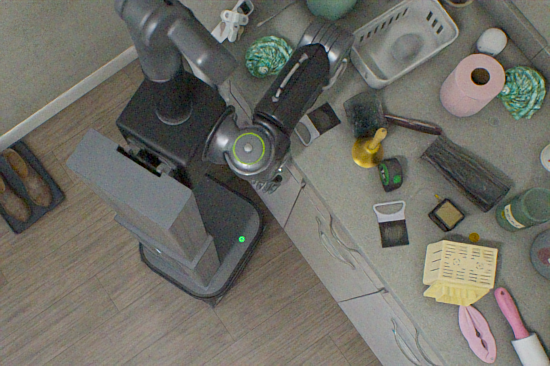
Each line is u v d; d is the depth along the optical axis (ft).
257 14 4.466
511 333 3.998
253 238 6.435
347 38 3.122
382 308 4.964
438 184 4.181
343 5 4.187
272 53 4.222
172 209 3.039
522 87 4.061
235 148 3.116
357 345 6.971
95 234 7.393
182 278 6.423
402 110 4.278
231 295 7.162
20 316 7.307
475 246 3.823
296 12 4.446
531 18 4.083
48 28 6.131
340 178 4.236
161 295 7.222
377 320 5.421
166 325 7.164
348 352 6.967
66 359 7.189
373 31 4.265
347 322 7.019
